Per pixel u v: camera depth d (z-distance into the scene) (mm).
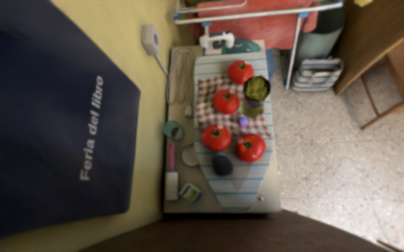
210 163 766
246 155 707
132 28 676
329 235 482
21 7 288
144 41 735
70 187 333
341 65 1474
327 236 472
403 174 1490
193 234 518
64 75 332
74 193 341
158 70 907
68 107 336
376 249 414
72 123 344
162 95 943
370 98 1471
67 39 342
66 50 339
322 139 1619
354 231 1419
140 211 675
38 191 283
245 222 713
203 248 385
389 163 1516
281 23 1072
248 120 795
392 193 1463
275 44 1234
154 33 763
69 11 414
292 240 436
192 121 935
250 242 427
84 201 362
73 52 354
